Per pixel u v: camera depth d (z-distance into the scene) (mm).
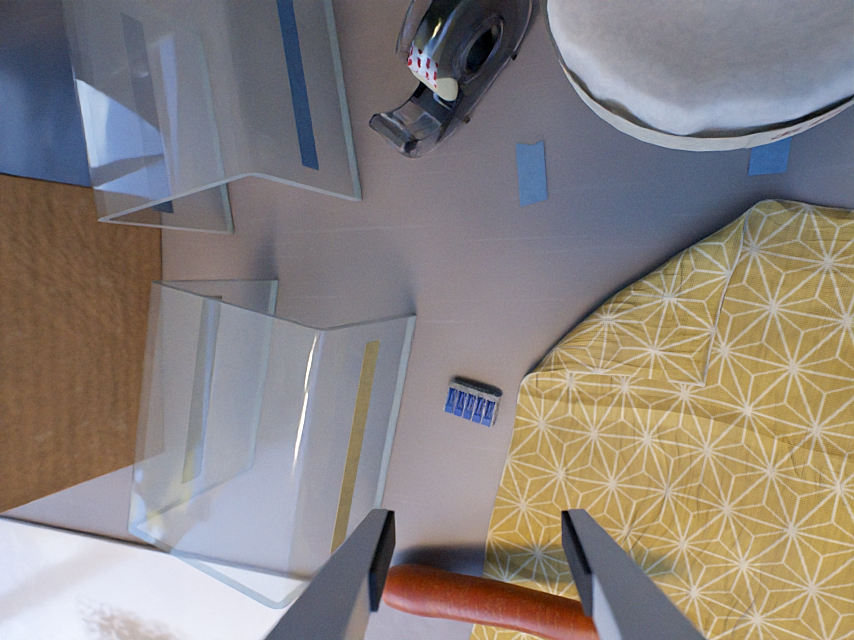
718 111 160
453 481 318
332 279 340
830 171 234
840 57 147
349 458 278
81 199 337
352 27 319
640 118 179
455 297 308
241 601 387
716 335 256
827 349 239
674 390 265
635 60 168
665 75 166
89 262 345
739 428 255
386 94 314
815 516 246
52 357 328
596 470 284
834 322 237
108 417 366
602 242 274
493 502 309
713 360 257
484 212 297
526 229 288
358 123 323
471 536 317
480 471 311
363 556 131
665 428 268
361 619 117
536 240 287
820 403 240
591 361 266
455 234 305
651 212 263
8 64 447
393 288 323
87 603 459
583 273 279
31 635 496
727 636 265
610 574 119
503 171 291
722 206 251
